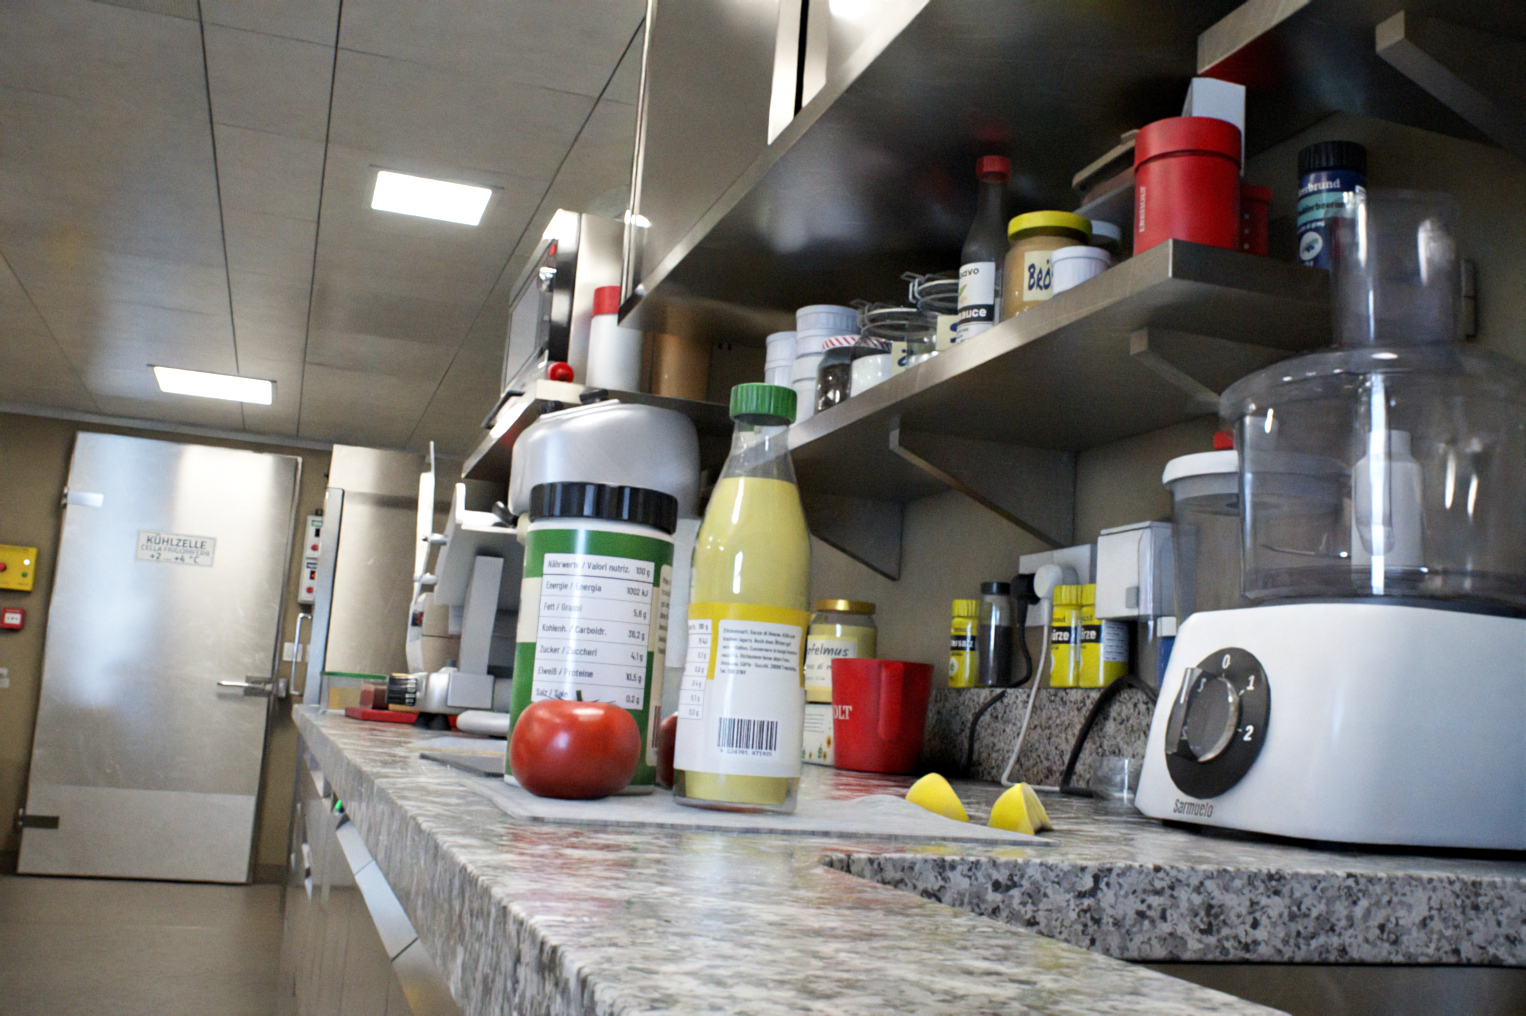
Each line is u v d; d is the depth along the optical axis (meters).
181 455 6.924
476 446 7.035
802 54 1.528
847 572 2.238
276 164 3.437
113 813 6.634
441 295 4.465
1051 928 0.587
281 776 6.969
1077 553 1.570
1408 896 0.644
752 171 1.541
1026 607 1.637
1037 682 1.548
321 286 4.457
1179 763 0.871
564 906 0.351
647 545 0.805
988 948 0.331
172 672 6.791
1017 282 1.232
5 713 6.628
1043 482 1.600
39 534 6.768
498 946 0.356
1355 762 0.770
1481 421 1.061
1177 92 1.242
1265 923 0.619
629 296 2.085
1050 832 0.774
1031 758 1.544
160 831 6.686
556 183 3.439
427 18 2.642
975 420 1.486
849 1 1.402
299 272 4.322
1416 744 0.779
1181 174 1.024
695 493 2.012
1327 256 1.054
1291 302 1.026
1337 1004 0.621
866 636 1.864
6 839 6.563
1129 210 1.304
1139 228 1.045
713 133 1.734
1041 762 1.524
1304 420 1.145
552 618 0.791
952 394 1.381
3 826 6.566
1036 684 1.547
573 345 2.314
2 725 6.618
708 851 0.524
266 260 4.223
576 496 0.800
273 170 3.479
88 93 3.086
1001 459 1.587
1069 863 0.594
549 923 0.321
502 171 3.385
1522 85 0.887
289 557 7.102
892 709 1.614
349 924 1.470
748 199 1.576
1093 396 1.347
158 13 2.694
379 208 3.681
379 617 5.493
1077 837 0.748
